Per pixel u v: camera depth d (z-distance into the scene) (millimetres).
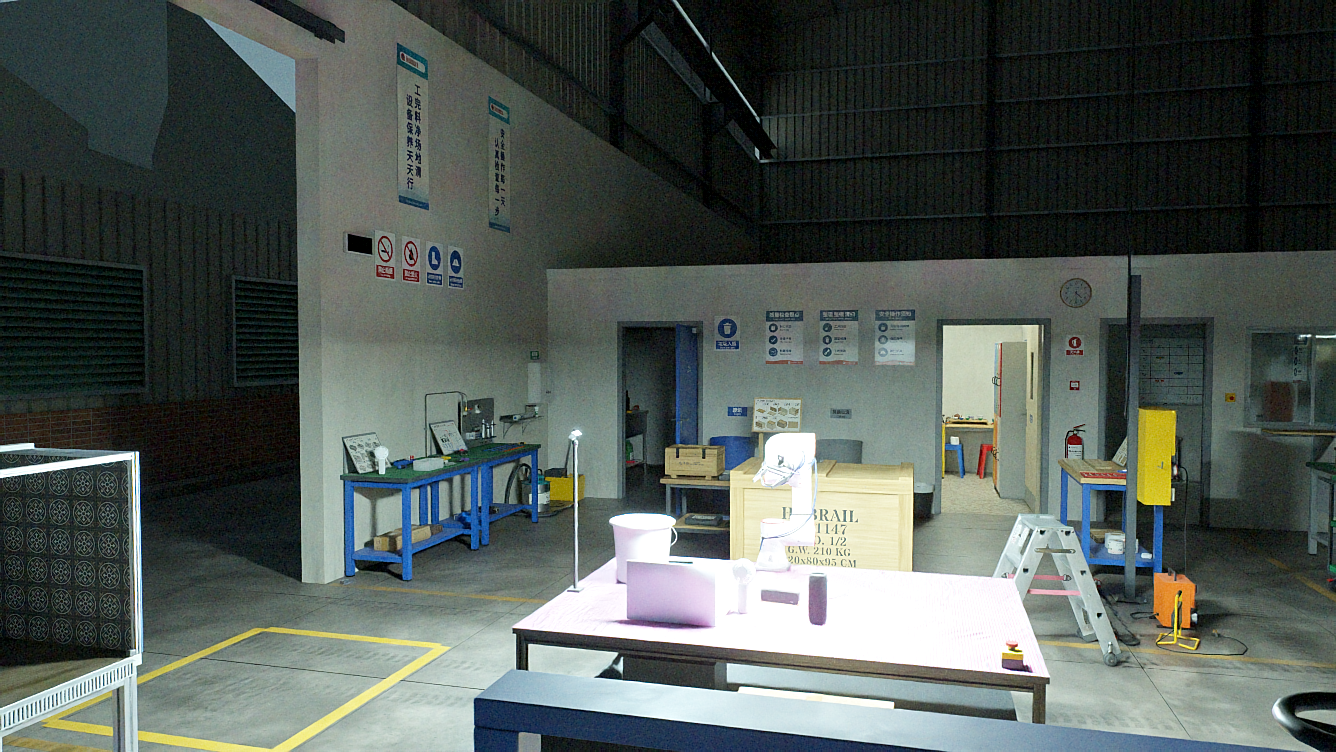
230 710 4484
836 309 10025
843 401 10039
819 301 10072
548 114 10901
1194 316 9085
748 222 24491
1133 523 6440
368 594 6589
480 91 9220
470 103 9019
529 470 10479
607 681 975
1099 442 9351
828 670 3151
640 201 14502
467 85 8956
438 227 8447
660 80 16144
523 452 8881
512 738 918
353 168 7175
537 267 10636
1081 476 6996
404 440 7928
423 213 8190
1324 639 5590
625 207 13771
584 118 12538
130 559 2801
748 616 3607
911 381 9838
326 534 6897
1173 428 6153
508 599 6460
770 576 4237
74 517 2877
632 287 10646
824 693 4103
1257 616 6068
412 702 4587
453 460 7951
